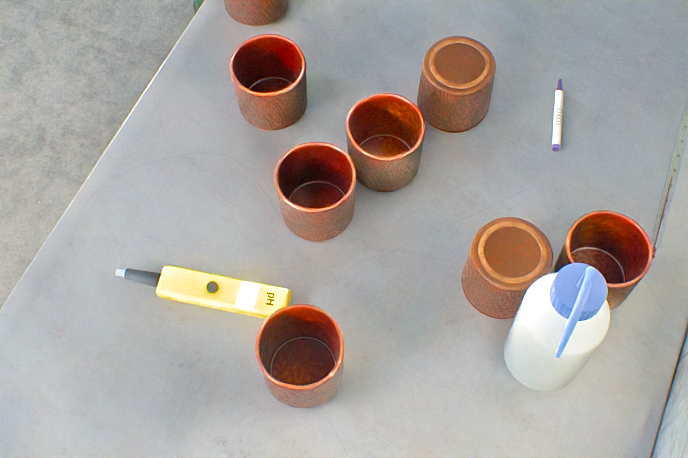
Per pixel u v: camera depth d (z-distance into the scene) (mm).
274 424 813
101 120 2045
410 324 856
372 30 1019
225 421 814
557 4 1034
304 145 866
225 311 864
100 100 2070
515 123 959
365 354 842
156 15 2184
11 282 1862
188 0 2204
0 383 833
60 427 813
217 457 800
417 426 811
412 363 838
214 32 1020
